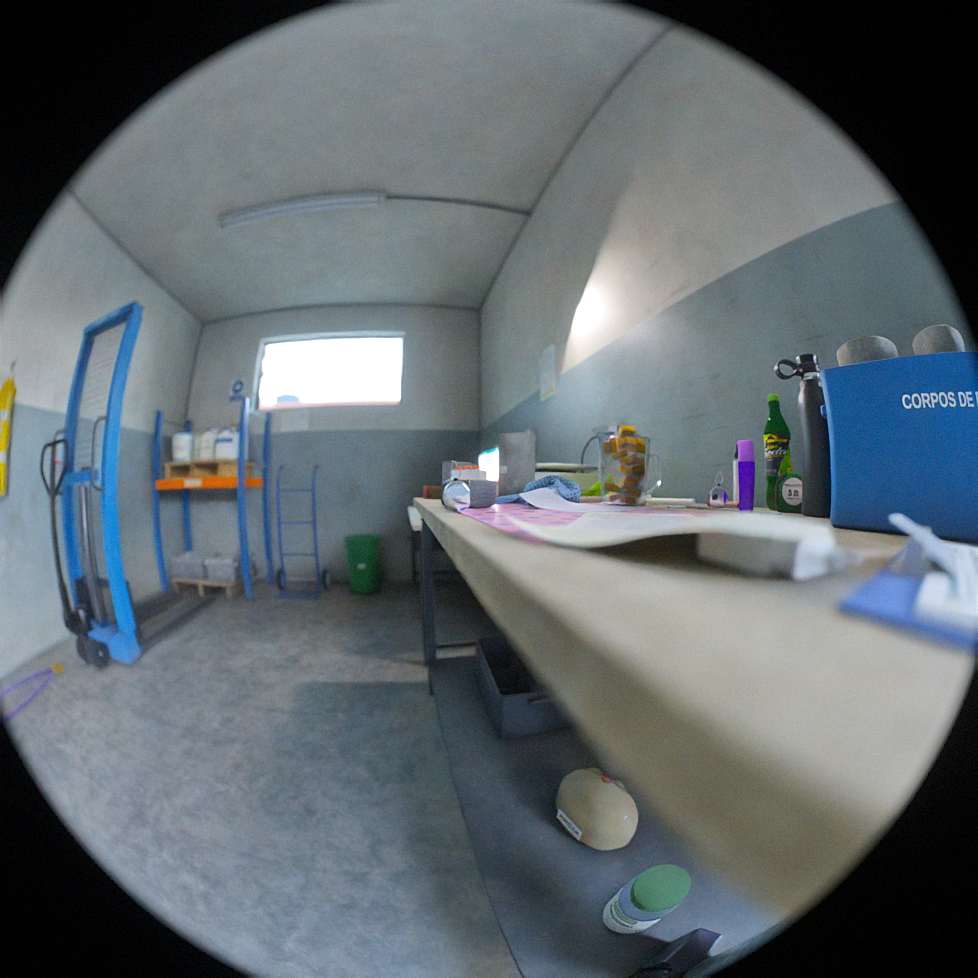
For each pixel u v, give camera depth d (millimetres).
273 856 352
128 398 1508
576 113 724
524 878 328
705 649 55
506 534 245
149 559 1908
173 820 278
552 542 201
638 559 147
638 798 503
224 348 2551
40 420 531
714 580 102
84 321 713
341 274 2305
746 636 56
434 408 3138
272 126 567
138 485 1781
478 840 440
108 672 725
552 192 1334
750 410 578
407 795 711
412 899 332
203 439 2117
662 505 662
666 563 135
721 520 118
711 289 606
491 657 1199
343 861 415
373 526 3061
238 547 2734
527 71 463
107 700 556
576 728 832
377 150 1013
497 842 433
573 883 297
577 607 89
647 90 342
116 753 350
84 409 986
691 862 256
